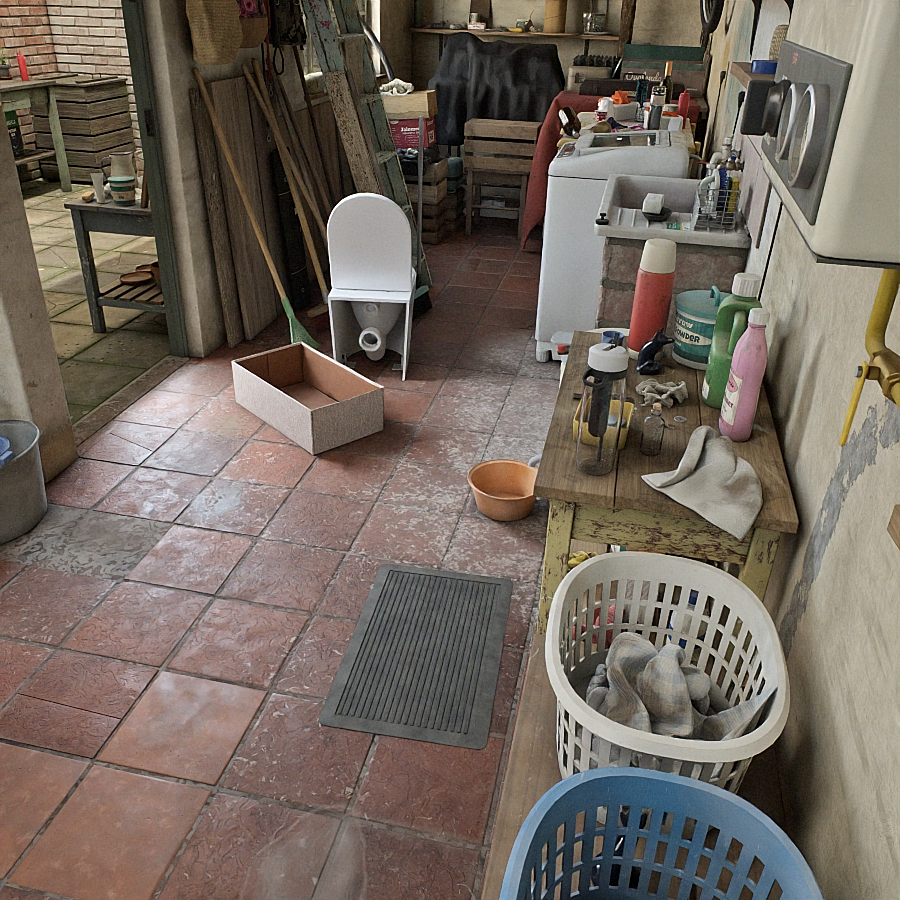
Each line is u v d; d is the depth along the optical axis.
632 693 1.269
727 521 1.406
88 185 6.932
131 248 5.352
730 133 3.561
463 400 3.509
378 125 4.459
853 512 1.182
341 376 3.372
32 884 1.590
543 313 3.762
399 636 2.218
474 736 1.928
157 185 3.441
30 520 2.595
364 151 4.105
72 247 5.332
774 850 0.950
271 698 2.021
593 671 1.486
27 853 1.649
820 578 1.302
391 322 3.770
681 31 5.991
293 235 4.248
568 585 1.337
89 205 3.742
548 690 1.455
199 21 3.213
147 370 3.689
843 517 1.226
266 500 2.791
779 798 1.271
